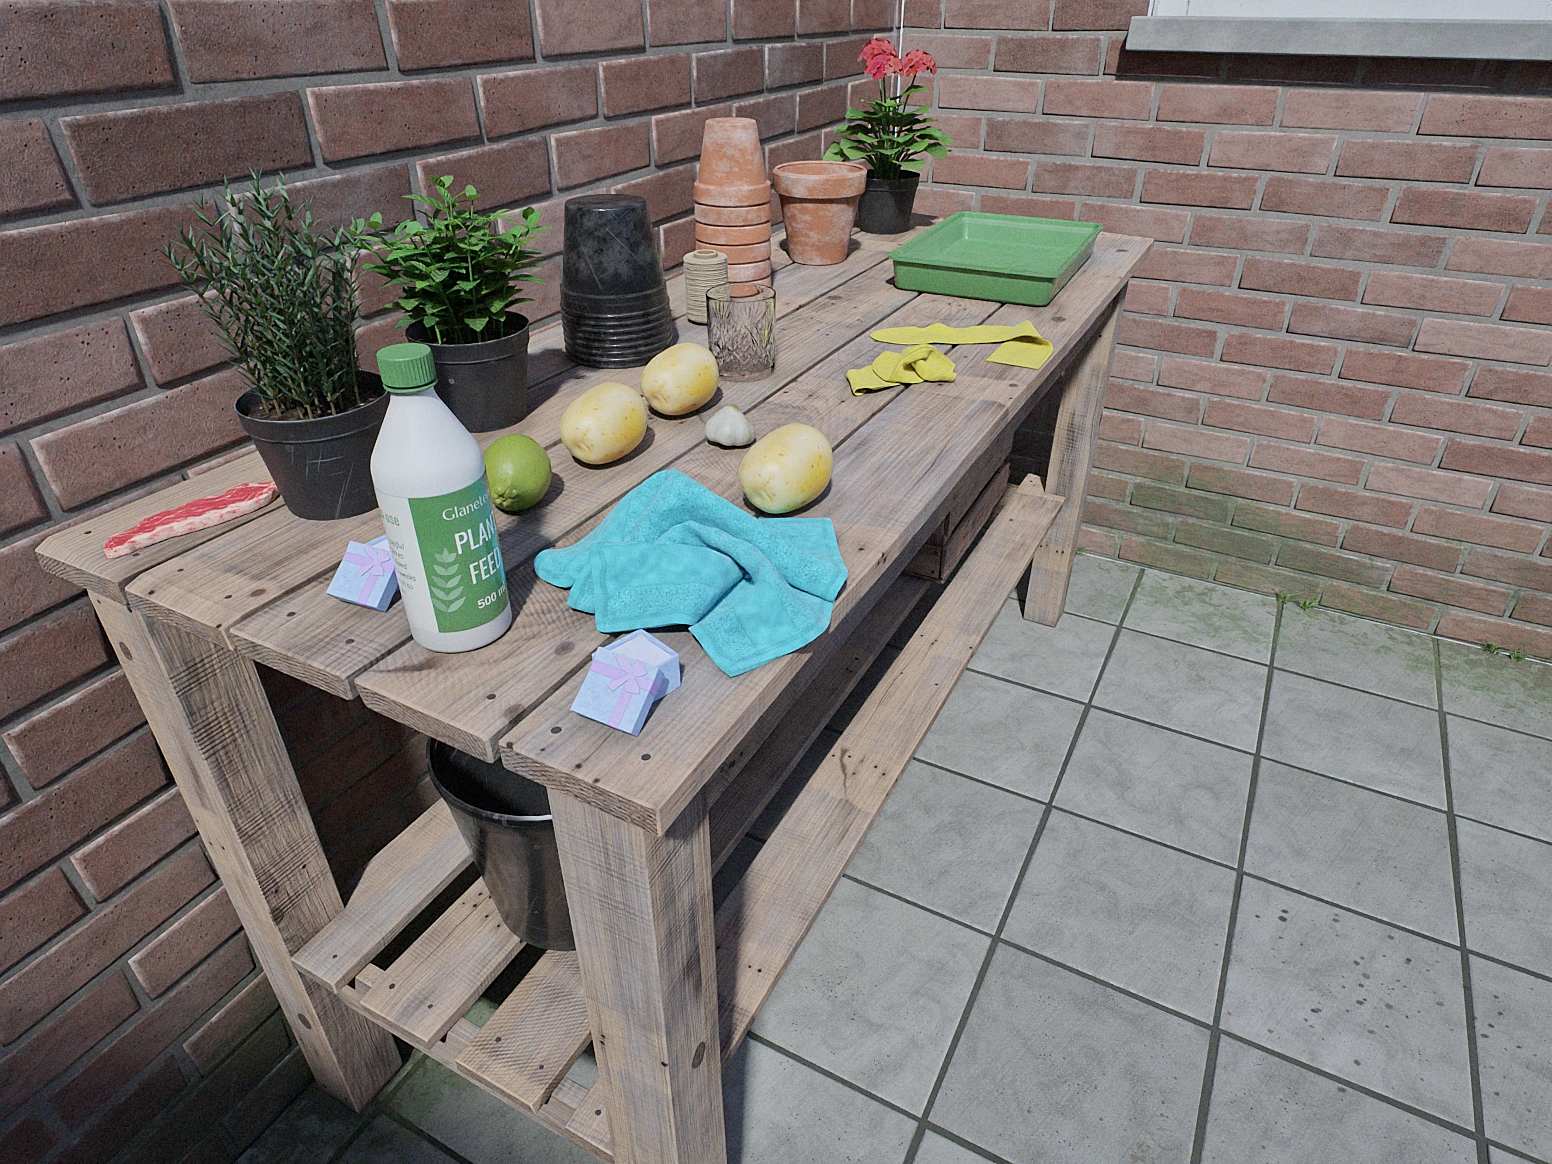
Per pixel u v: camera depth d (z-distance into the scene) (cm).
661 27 131.1
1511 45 153.6
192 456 87.6
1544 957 138.1
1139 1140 116.3
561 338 121.2
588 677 57.1
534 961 137.5
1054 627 209.4
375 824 121.1
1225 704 186.8
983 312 131.0
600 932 65.7
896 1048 126.3
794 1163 113.8
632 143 131.9
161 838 94.7
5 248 70.8
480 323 88.7
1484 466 186.8
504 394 94.2
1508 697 188.6
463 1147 115.5
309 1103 120.0
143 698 85.5
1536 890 148.4
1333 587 211.8
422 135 100.8
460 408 93.6
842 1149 115.2
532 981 98.9
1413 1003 131.9
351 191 95.2
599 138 125.6
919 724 133.3
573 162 122.3
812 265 153.2
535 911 97.0
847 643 149.8
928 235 150.7
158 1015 99.9
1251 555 217.2
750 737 71.2
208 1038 106.1
